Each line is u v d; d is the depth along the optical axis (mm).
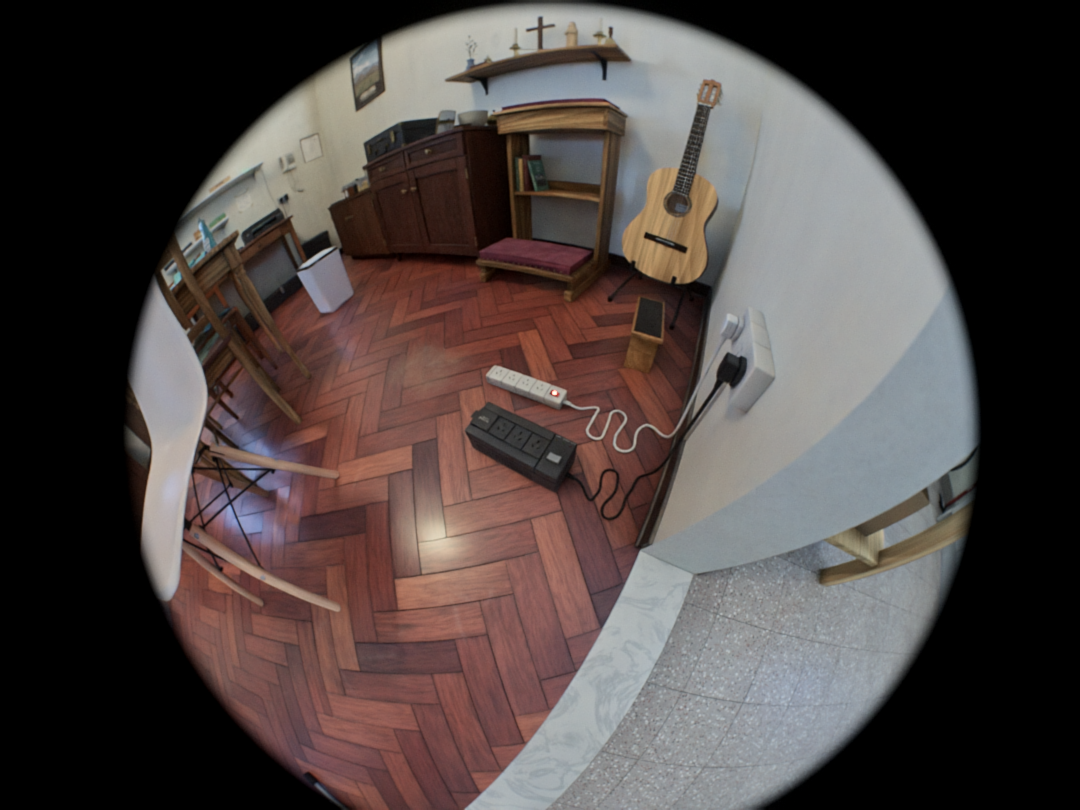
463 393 787
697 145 485
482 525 577
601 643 436
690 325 1011
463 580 507
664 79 355
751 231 478
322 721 226
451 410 752
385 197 1023
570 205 1117
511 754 281
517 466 610
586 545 555
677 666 392
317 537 523
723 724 279
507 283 1173
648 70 339
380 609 450
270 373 917
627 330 962
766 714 260
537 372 831
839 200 89
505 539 561
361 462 654
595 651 427
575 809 173
